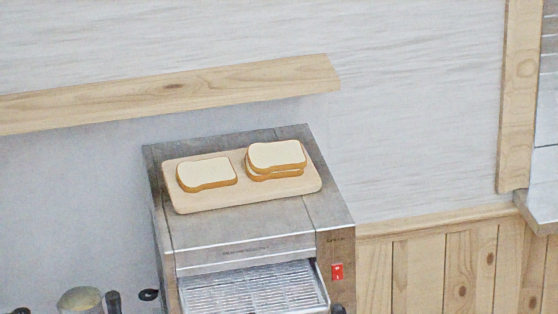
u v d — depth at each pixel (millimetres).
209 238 2214
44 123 2359
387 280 2902
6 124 2344
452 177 2806
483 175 2821
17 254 2653
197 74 2500
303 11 2509
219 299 2213
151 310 2691
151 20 2448
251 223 2252
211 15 2470
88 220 2646
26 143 2518
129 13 2430
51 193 2592
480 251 2917
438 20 2585
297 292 2218
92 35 2437
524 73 2680
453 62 2647
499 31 2631
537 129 2983
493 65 2672
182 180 2339
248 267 2330
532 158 2829
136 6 2425
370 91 2641
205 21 2474
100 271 2721
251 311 2171
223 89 2434
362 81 2624
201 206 2289
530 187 2848
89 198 2618
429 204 2832
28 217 2610
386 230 2795
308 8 2508
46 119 2356
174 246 2196
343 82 2615
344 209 2281
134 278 2751
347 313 2341
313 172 2370
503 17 2615
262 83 2450
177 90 2439
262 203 2312
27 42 2415
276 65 2521
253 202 2314
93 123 2382
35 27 2402
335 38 2557
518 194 2824
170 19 2456
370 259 2858
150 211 2507
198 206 2288
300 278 2344
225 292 2314
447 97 2690
